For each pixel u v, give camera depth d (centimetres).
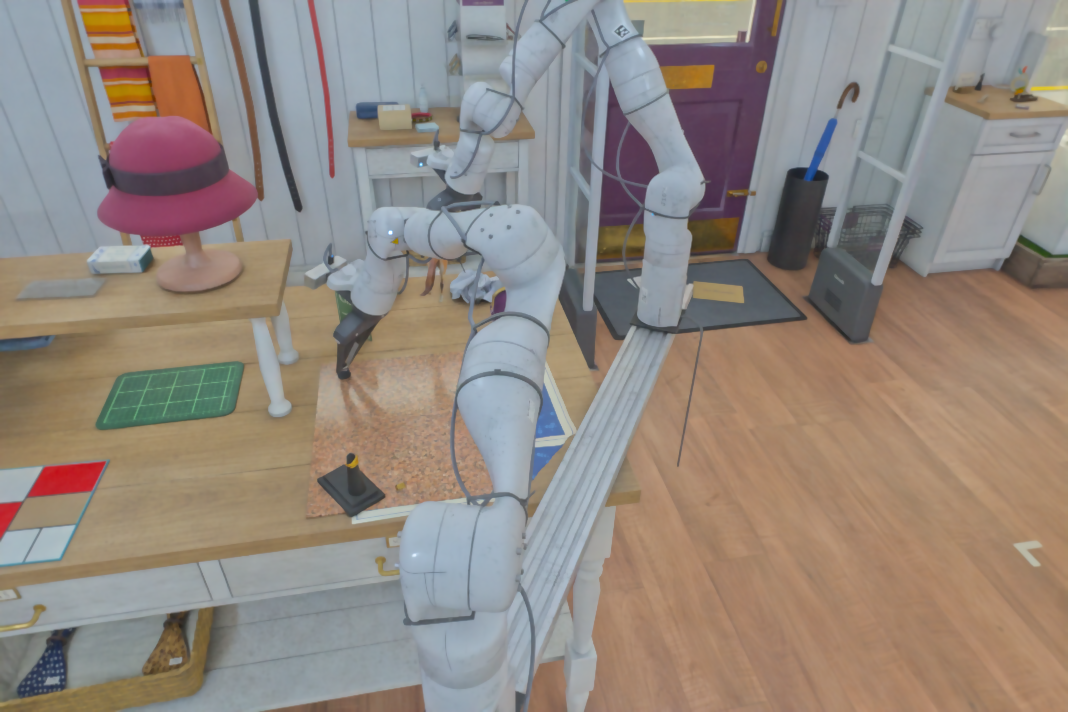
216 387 135.6
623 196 332.3
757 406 258.0
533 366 74.8
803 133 330.8
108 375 138.9
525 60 123.8
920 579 195.4
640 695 166.9
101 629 157.3
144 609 113.9
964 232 330.2
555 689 167.8
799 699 166.6
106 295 115.3
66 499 111.3
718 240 355.5
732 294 325.0
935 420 252.6
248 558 111.7
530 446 70.3
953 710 164.9
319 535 107.2
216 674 149.8
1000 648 178.3
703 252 358.1
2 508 109.6
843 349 289.7
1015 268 342.4
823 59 312.4
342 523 108.3
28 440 122.9
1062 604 189.3
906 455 237.2
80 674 148.5
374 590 167.8
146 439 123.6
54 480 114.7
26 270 122.0
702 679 170.4
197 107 257.8
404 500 112.0
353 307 124.4
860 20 305.3
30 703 134.4
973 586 193.7
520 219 85.5
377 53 276.6
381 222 108.9
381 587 168.5
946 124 318.9
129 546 104.1
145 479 115.5
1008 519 214.1
